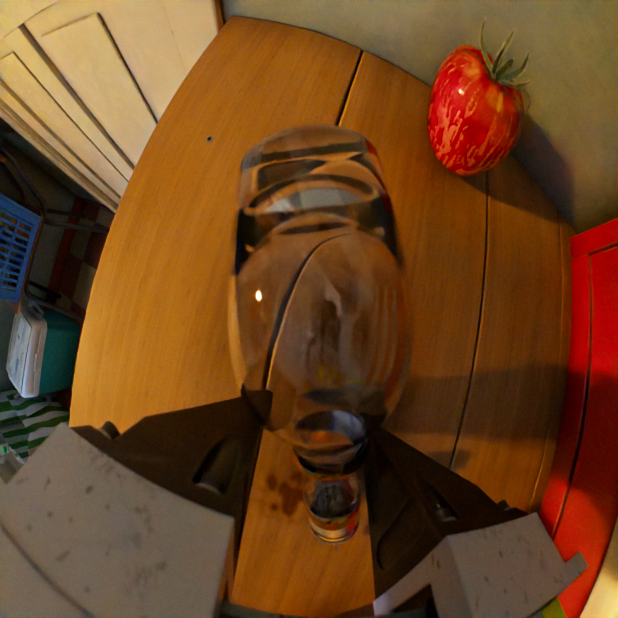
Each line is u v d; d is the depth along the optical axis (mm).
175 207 107
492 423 117
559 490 105
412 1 88
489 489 113
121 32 134
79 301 863
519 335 125
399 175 122
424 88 134
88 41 134
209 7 111
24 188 485
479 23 78
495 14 68
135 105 257
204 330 104
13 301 393
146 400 97
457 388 116
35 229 441
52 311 816
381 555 56
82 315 861
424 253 120
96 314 96
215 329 104
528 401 122
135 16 121
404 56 125
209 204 109
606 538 51
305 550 99
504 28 71
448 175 128
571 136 91
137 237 103
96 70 181
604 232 102
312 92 122
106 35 136
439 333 117
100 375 94
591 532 64
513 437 118
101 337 96
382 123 125
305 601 96
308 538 100
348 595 98
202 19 120
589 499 76
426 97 133
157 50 164
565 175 119
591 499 75
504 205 133
